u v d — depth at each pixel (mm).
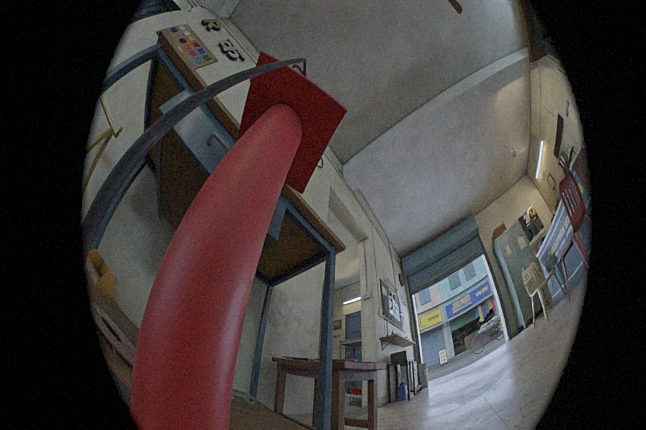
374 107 2348
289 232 645
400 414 905
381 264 3016
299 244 688
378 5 1364
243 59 1361
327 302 535
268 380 681
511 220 2520
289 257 752
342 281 5635
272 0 1280
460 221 3729
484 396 420
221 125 368
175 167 287
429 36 1494
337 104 306
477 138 2307
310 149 370
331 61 1949
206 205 115
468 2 835
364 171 2680
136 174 300
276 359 681
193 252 90
